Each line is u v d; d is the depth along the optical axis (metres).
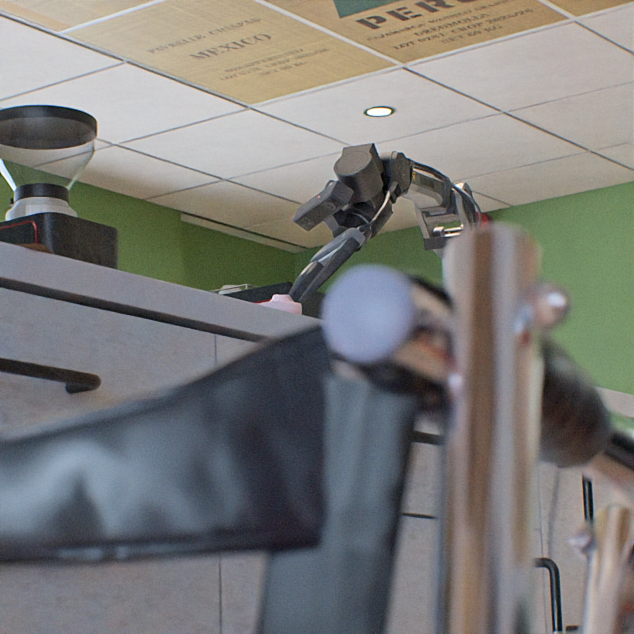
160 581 1.672
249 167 7.084
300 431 0.519
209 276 7.910
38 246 1.587
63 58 5.847
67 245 3.447
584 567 2.295
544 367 0.553
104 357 1.655
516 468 0.466
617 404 2.413
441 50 5.894
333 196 2.652
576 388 0.586
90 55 5.827
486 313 0.489
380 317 0.490
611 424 0.639
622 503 2.398
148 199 7.492
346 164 2.697
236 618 1.750
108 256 3.533
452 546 0.457
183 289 1.746
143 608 1.650
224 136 6.689
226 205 7.611
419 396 0.515
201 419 0.520
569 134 6.774
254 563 1.783
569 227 7.570
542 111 6.500
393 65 6.021
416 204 2.977
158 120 6.488
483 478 0.463
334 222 2.704
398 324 0.487
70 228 3.460
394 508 0.510
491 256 0.498
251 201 7.560
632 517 0.764
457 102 6.376
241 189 7.380
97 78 6.040
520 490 0.464
